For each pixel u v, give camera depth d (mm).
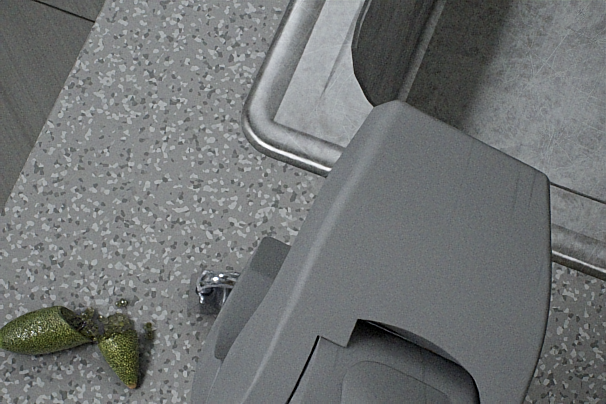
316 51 823
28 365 764
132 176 800
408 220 487
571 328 772
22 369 763
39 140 807
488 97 1004
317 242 476
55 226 790
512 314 492
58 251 785
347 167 495
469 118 999
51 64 1836
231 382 492
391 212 485
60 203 794
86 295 777
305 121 808
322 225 478
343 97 814
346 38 826
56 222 791
